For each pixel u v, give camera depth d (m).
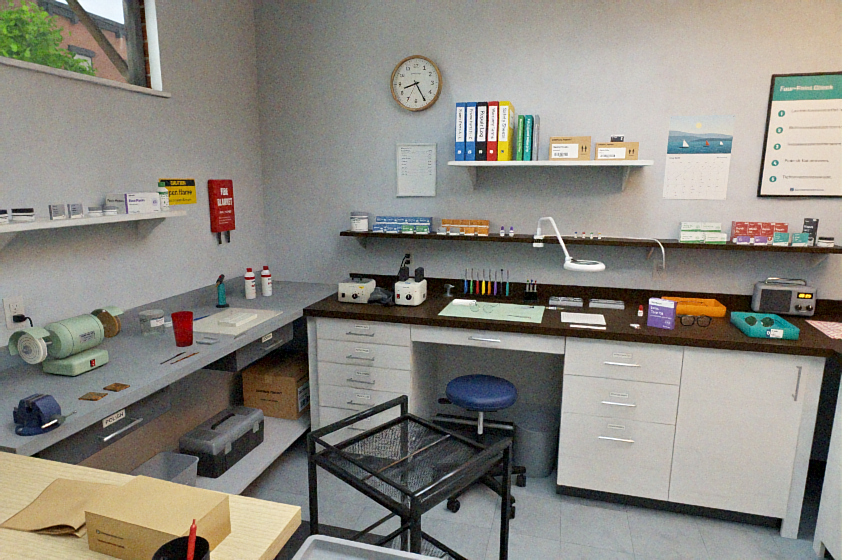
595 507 2.580
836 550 2.078
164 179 2.579
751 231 2.639
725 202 2.725
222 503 0.985
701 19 2.605
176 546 0.855
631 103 2.757
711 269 2.800
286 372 3.076
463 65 2.948
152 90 2.446
